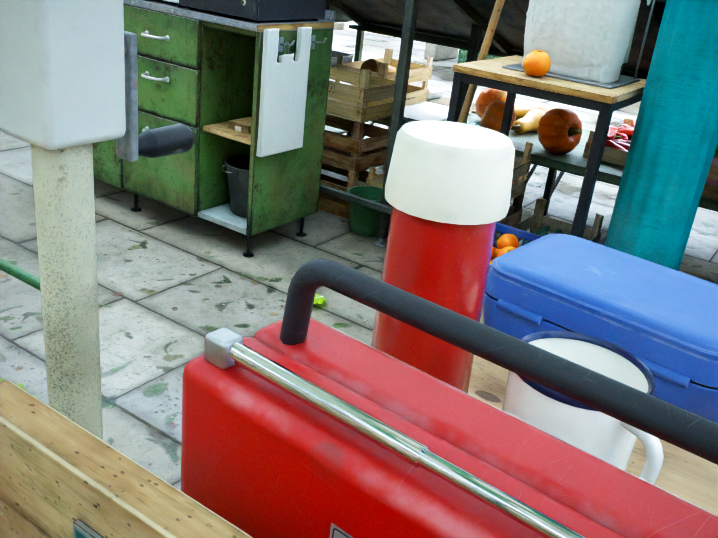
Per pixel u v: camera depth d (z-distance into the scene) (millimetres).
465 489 249
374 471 264
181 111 2824
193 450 325
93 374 706
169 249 2890
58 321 668
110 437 1834
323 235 3189
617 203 2178
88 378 702
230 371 311
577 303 584
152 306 2461
